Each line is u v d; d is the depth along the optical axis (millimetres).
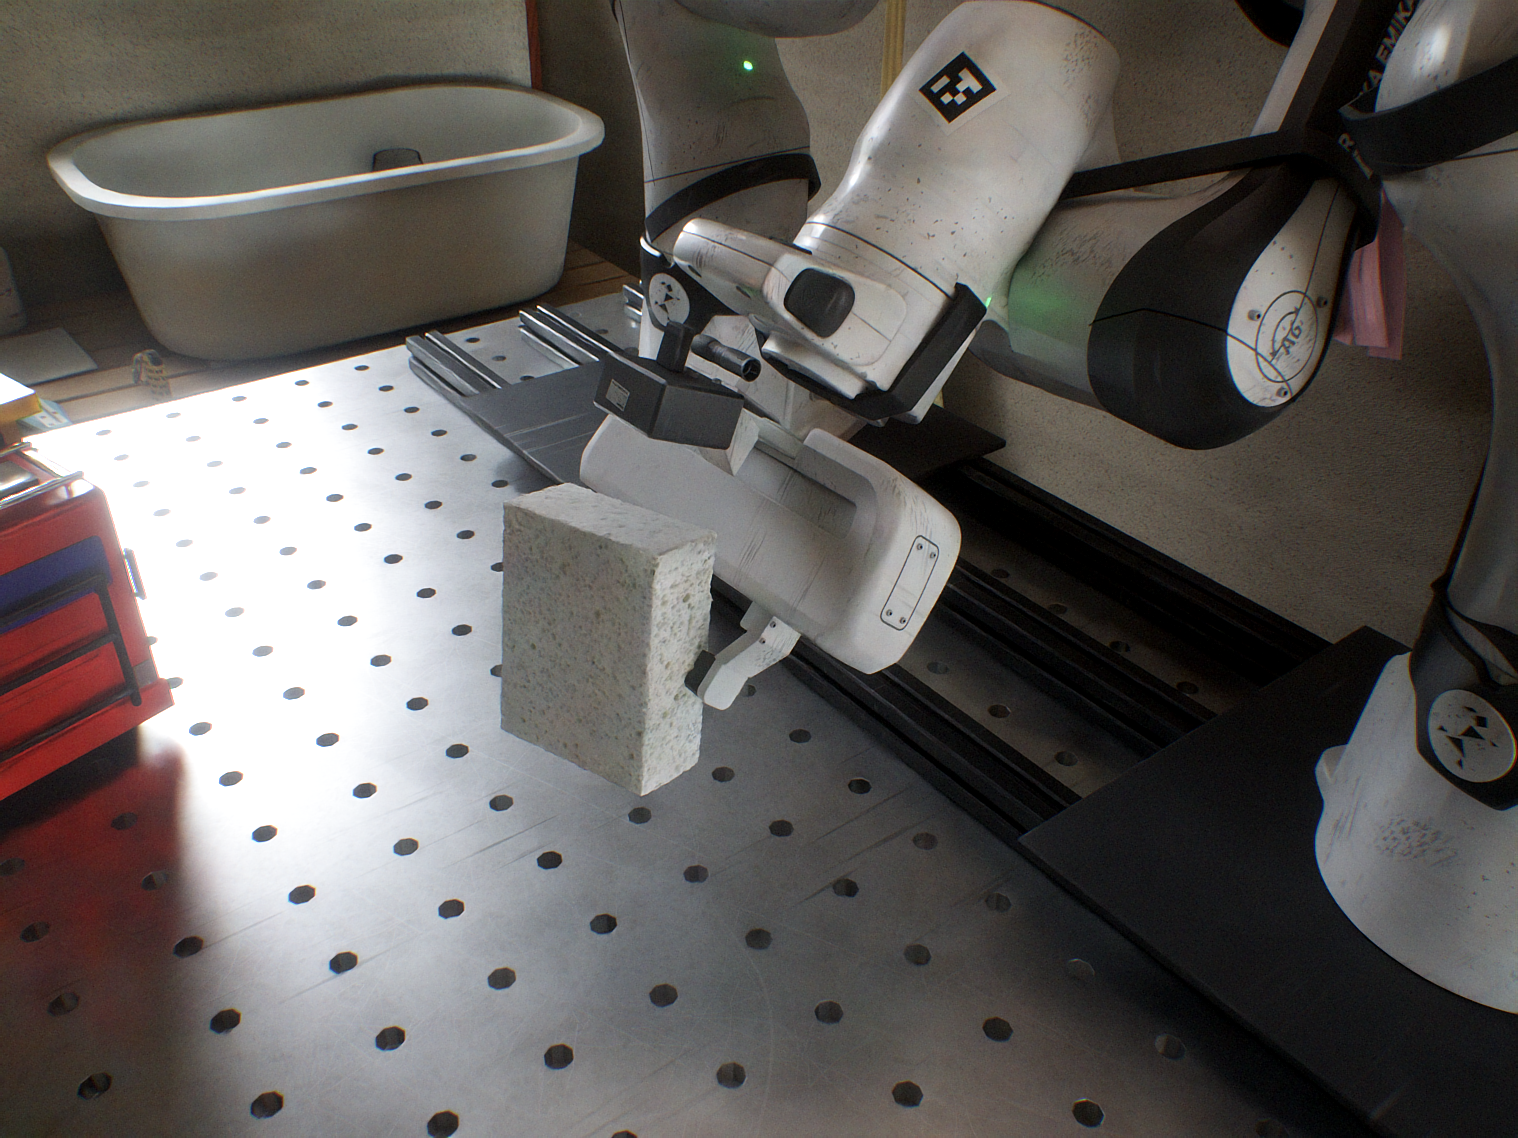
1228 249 493
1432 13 417
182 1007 561
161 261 1522
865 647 492
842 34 1479
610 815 664
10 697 637
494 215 1686
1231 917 566
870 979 580
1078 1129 519
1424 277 1015
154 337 1659
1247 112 1096
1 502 607
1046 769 699
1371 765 571
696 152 809
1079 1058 547
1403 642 1128
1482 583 490
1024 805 632
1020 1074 540
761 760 702
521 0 2022
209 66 1806
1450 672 505
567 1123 518
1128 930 562
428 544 881
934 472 910
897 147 525
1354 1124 523
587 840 649
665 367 513
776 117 818
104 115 1758
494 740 712
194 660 768
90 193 1471
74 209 1788
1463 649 500
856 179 539
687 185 823
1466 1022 522
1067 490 1408
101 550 651
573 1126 517
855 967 585
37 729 654
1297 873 589
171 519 903
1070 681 743
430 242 1654
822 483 520
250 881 623
